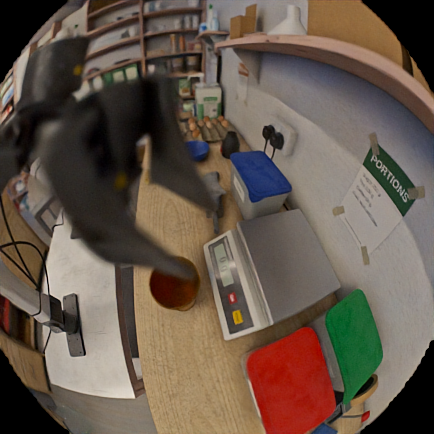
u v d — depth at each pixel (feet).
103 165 0.346
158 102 0.333
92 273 1.471
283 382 0.580
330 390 0.478
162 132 0.389
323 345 0.783
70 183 0.168
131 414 1.909
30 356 1.290
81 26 2.019
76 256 1.568
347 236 1.140
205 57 4.411
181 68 4.642
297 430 0.344
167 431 0.574
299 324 1.158
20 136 0.201
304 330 0.757
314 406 0.435
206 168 2.405
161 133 0.392
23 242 0.652
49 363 0.680
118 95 0.235
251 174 1.580
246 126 2.818
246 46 1.254
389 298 0.652
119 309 1.341
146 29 3.446
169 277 1.234
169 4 2.847
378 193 0.775
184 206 1.947
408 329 0.367
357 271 1.025
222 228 1.769
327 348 0.802
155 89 0.309
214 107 3.614
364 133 0.783
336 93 0.903
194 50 4.142
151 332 1.120
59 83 0.209
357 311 0.762
